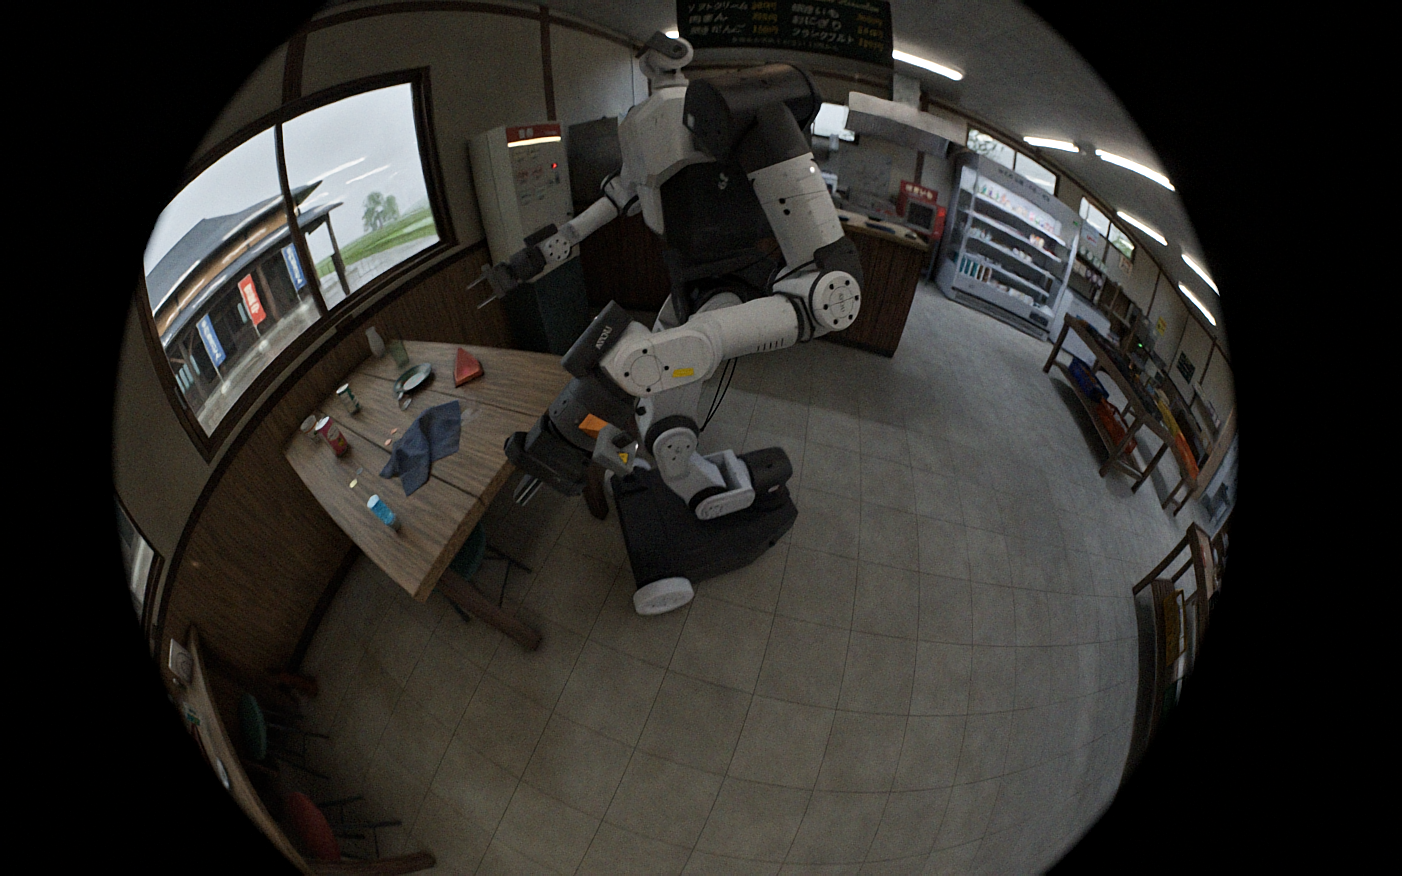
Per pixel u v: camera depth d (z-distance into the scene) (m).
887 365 2.183
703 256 0.566
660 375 0.382
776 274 0.458
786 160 0.299
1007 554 1.152
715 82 0.236
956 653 0.918
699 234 0.512
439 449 0.752
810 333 0.428
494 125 1.289
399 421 0.840
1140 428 1.584
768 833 0.600
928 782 0.594
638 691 0.981
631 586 1.246
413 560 0.549
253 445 0.665
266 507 0.740
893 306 1.954
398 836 0.389
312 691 0.703
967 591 1.083
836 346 2.336
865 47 0.800
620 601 1.206
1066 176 1.391
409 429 0.773
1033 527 1.213
